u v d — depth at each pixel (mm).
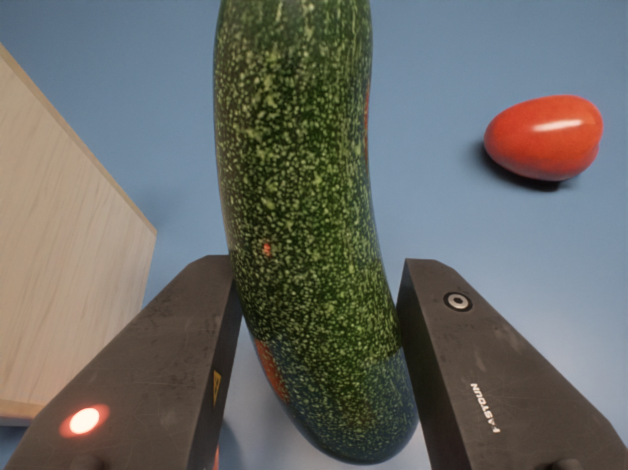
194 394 89
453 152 291
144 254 253
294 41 82
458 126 302
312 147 91
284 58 83
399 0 377
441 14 364
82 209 192
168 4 393
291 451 207
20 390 152
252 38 84
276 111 87
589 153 238
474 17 360
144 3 396
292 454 207
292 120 88
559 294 238
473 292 121
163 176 294
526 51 336
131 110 328
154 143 310
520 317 233
